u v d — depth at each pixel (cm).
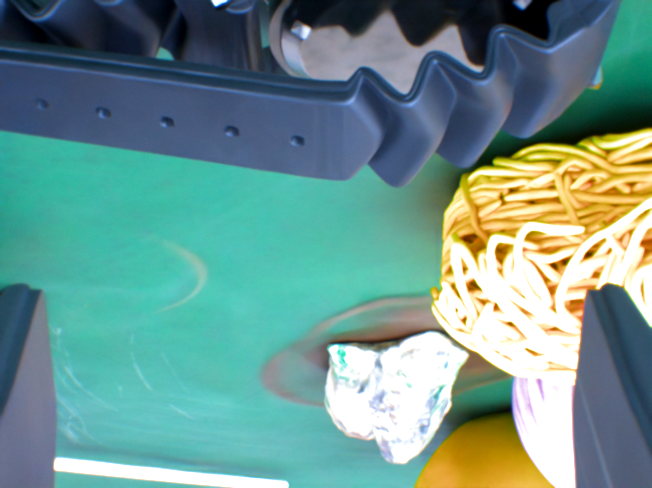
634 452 8.7
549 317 21.2
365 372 31.9
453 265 22.1
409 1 15.9
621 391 9.0
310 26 16.4
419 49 17.0
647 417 8.6
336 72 17.5
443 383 32.0
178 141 17.2
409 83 17.8
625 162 20.7
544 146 21.9
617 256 20.1
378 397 31.9
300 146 16.7
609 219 20.6
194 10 16.6
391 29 16.5
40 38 17.1
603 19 16.1
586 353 10.1
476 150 17.3
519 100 17.3
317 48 16.9
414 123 16.0
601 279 20.3
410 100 15.5
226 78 15.7
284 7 16.4
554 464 29.5
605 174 20.9
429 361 31.5
